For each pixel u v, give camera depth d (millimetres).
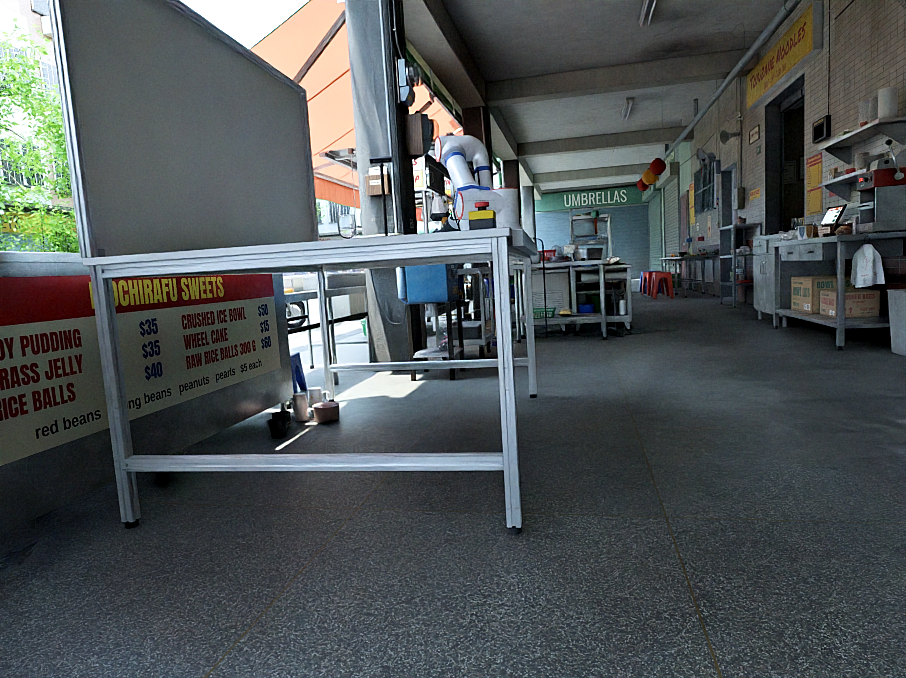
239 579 1466
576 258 5737
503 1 5914
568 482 1980
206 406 2461
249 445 2671
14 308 1642
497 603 1291
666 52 7673
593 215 6212
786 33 6390
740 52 7717
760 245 6105
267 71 2918
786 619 1173
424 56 6371
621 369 3971
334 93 6100
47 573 1559
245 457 1734
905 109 4318
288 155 3132
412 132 4365
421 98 7443
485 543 1577
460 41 6703
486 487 1980
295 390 3670
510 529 1621
